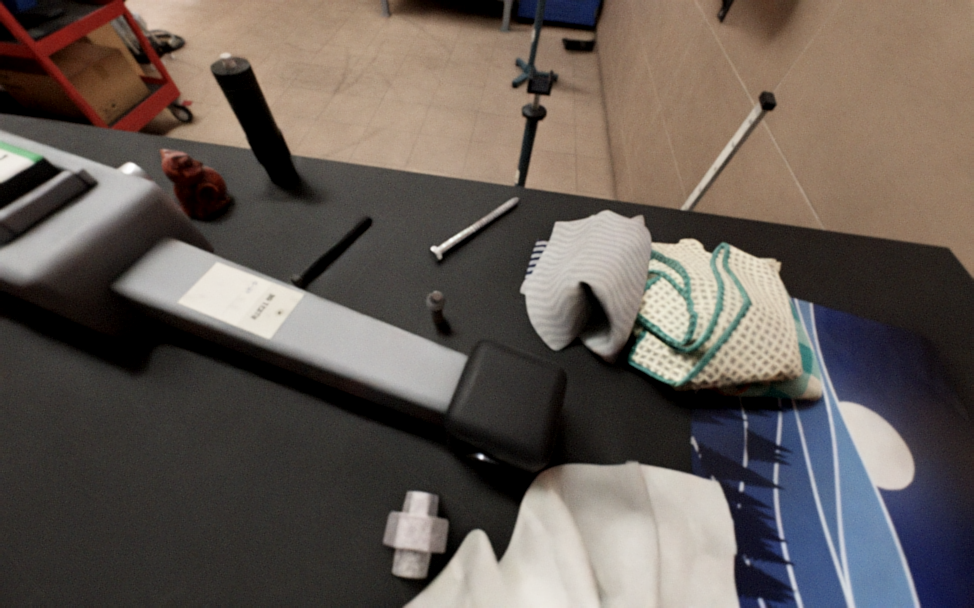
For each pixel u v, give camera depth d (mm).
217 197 367
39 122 442
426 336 310
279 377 283
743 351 260
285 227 370
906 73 531
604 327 307
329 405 273
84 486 235
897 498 257
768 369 260
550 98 2287
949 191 459
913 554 239
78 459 244
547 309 310
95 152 418
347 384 247
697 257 348
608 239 314
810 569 231
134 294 257
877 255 397
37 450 245
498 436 202
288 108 2058
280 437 259
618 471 228
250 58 2352
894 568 234
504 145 1979
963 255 436
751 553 234
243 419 264
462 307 329
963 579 232
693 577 218
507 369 223
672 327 287
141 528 225
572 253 337
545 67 2518
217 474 244
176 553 219
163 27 2524
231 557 219
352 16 2808
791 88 749
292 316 252
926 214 480
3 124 436
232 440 256
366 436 262
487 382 218
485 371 222
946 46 486
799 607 220
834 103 643
